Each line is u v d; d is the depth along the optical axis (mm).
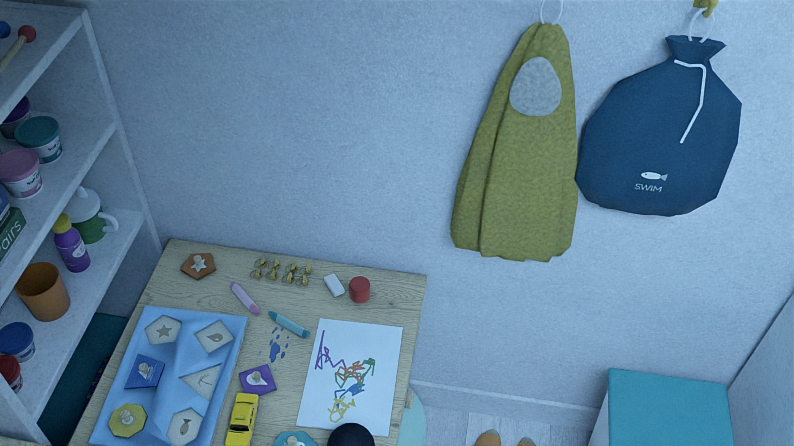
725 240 1226
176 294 1352
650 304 1377
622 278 1338
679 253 1267
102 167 1310
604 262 1315
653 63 1009
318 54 1094
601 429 1416
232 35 1095
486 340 1549
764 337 1359
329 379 1237
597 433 1455
